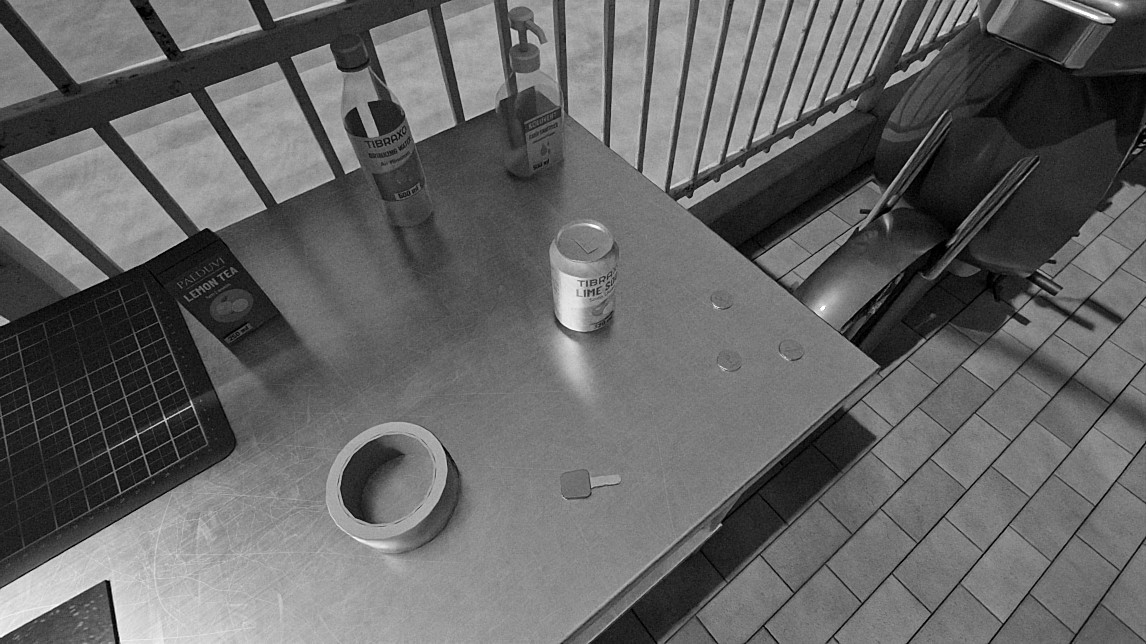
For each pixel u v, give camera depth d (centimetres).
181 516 47.7
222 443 51.2
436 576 44.7
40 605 43.9
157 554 45.9
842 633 118.8
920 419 146.7
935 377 153.7
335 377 55.3
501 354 56.6
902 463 140.0
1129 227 184.9
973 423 145.9
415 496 48.4
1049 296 169.2
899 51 167.1
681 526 46.7
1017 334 161.5
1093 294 169.6
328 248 65.2
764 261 178.4
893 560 127.0
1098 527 130.5
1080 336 160.7
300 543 46.3
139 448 51.0
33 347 57.5
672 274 62.3
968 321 164.3
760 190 163.2
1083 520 131.7
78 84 57.9
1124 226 185.2
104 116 59.2
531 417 52.6
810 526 131.5
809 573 125.6
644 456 50.2
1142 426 144.7
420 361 56.2
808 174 177.1
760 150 157.7
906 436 144.0
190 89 62.4
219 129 67.6
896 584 124.1
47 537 46.6
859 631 119.0
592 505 47.8
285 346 57.5
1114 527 130.4
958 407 148.5
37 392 54.5
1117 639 117.5
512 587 44.2
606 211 68.1
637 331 58.0
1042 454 140.7
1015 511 132.8
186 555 45.9
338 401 53.8
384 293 61.3
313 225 67.4
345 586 44.4
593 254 49.4
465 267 63.3
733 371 55.1
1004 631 118.6
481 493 48.5
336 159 79.7
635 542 46.0
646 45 104.3
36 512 47.8
